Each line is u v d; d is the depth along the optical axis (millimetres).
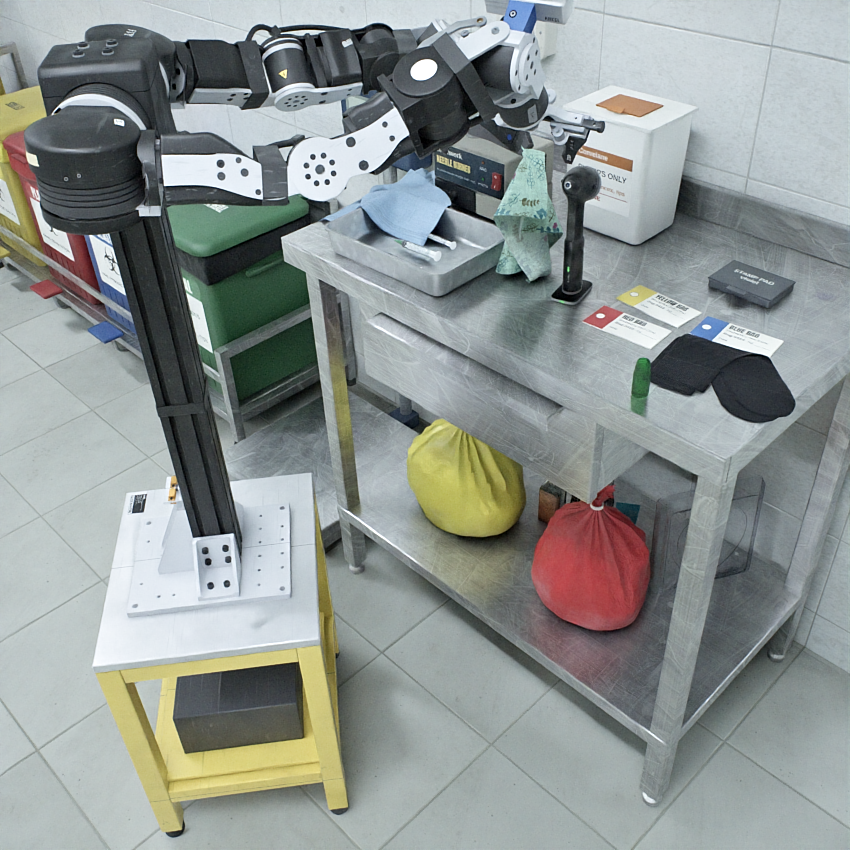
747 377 1170
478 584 1743
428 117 909
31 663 1889
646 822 1571
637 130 1354
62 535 2182
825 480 1526
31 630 1958
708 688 1541
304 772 1519
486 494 1755
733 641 1615
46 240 2854
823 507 1554
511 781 1640
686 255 1437
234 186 891
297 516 1511
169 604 1361
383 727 1737
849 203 1362
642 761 1660
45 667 1880
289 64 1232
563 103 1656
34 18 3074
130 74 947
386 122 894
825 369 1185
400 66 907
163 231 1081
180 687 1523
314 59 1256
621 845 1541
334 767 1512
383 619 1942
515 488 1776
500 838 1559
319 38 1260
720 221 1507
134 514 1531
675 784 1623
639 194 1409
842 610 1728
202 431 1254
